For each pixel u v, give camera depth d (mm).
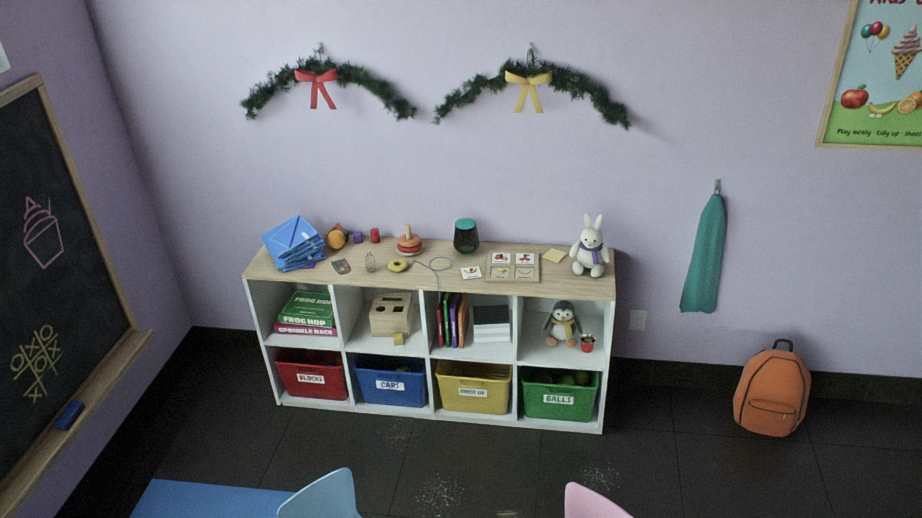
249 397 3463
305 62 2709
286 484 3012
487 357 2999
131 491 3012
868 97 2457
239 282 3468
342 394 3298
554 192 2897
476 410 3213
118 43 2827
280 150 2994
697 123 2630
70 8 2666
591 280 2800
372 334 3136
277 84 2788
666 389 3377
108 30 2801
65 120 2679
